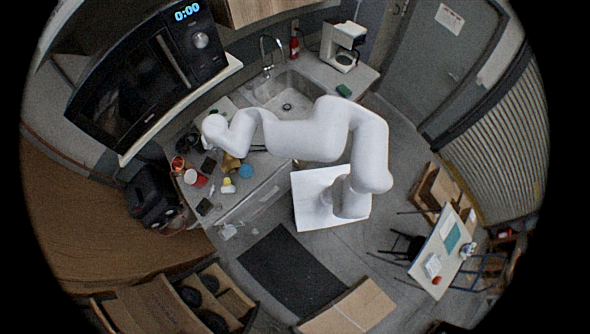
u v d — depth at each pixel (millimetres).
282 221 1473
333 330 805
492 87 540
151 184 644
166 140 853
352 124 353
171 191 775
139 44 215
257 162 786
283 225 1455
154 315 270
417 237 900
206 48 357
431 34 910
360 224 1401
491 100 586
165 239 824
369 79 999
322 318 902
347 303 959
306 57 1113
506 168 542
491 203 815
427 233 1227
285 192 1596
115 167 623
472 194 1175
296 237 1398
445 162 1520
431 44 986
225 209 693
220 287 1065
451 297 606
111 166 594
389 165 1638
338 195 550
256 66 995
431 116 1465
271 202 1397
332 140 277
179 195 845
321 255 1303
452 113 1173
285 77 1103
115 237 425
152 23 205
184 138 821
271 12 466
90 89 166
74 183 305
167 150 841
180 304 453
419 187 1375
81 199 317
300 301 1088
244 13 408
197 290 761
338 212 490
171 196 753
